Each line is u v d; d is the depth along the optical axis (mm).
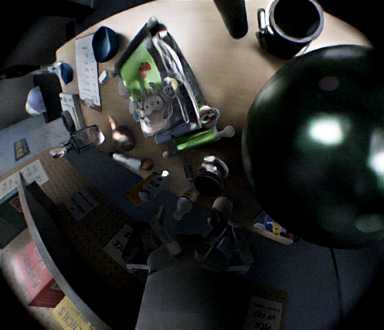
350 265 274
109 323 91
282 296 230
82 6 625
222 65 198
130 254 100
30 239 209
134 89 301
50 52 859
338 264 293
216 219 163
